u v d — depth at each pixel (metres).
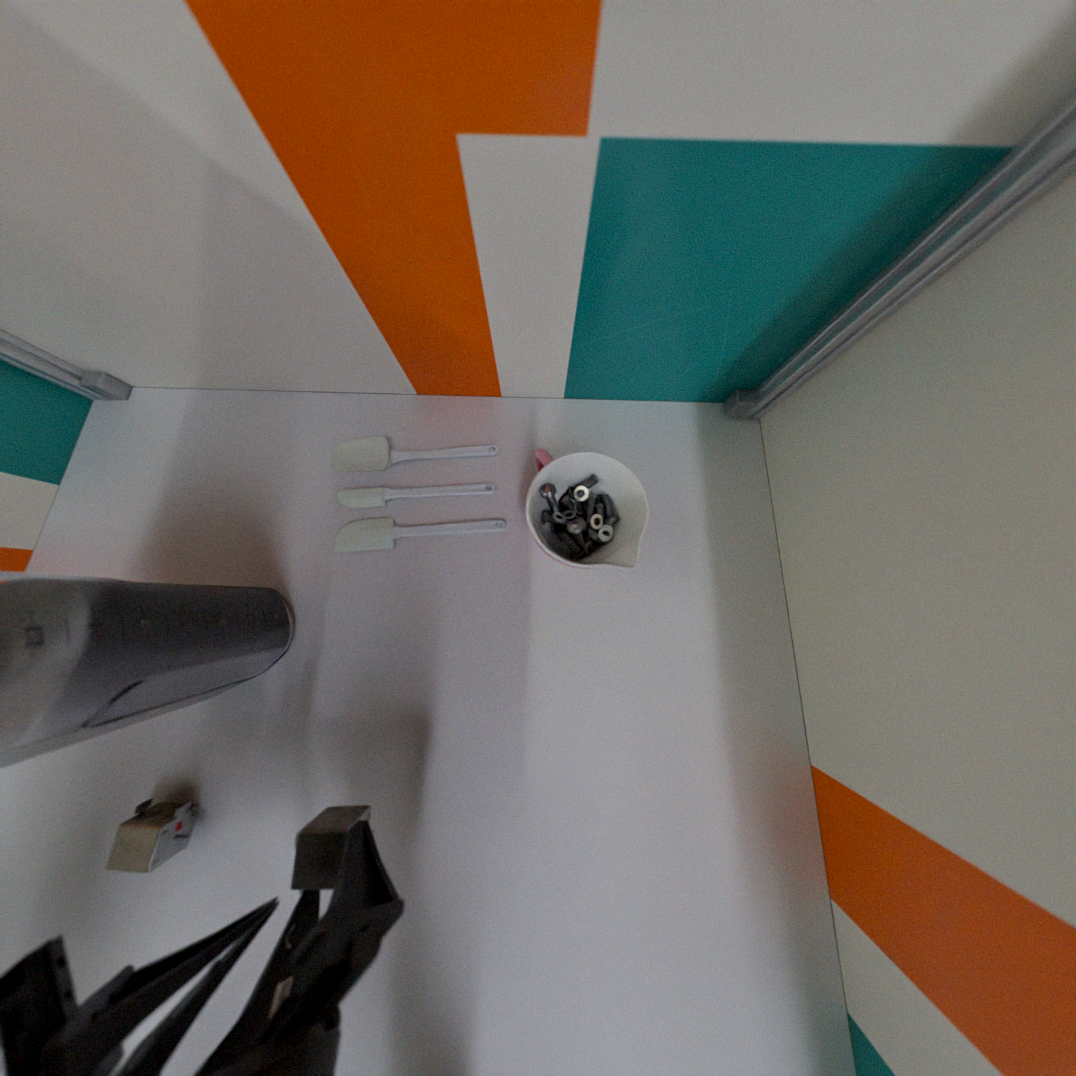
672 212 0.192
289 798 0.282
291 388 0.372
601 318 0.266
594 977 0.254
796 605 0.310
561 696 0.301
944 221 0.187
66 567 0.328
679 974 0.255
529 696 0.301
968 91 0.143
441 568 0.329
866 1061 0.235
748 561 0.331
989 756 0.177
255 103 0.153
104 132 0.165
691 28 0.130
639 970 0.255
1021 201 0.166
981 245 0.186
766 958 0.257
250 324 0.283
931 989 0.199
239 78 0.146
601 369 0.326
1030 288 0.167
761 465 0.356
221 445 0.360
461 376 0.343
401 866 0.271
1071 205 0.154
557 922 0.262
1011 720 0.169
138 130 0.163
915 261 0.201
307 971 0.141
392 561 0.331
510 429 0.366
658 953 0.258
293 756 0.289
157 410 0.371
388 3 0.126
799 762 0.289
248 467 0.354
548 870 0.270
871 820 0.236
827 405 0.283
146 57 0.141
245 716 0.297
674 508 0.345
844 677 0.260
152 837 0.250
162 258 0.228
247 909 0.264
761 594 0.324
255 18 0.130
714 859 0.272
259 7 0.128
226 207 0.196
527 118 0.155
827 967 0.256
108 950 0.257
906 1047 0.211
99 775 0.286
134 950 0.257
